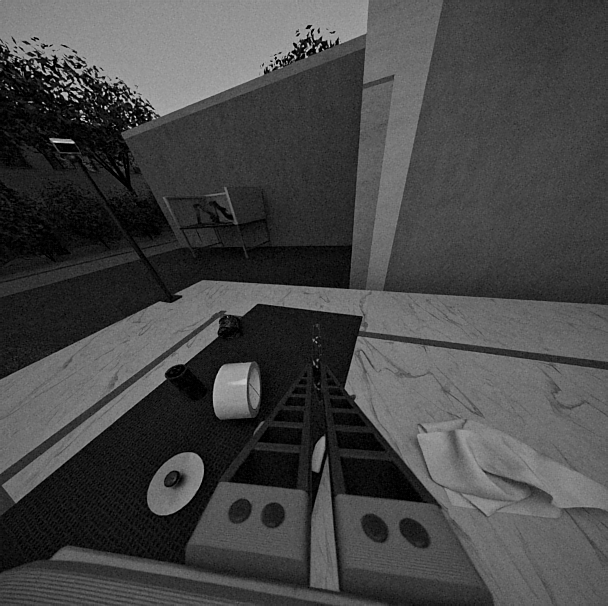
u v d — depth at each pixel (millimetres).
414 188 639
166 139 3767
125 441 312
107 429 333
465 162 561
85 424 347
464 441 225
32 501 255
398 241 760
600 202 520
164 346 529
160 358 486
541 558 181
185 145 3711
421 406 317
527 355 386
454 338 448
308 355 443
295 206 3712
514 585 170
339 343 468
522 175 538
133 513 235
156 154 4044
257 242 4569
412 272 819
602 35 384
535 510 206
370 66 511
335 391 101
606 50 392
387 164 625
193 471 263
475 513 209
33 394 422
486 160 544
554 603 162
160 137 3783
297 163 3242
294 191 3544
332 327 528
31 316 2279
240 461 53
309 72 2532
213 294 819
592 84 420
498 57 439
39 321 2135
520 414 292
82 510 242
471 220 640
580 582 169
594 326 438
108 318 2034
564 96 440
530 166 523
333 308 620
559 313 490
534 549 186
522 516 204
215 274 3035
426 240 724
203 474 258
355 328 514
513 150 516
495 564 181
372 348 445
